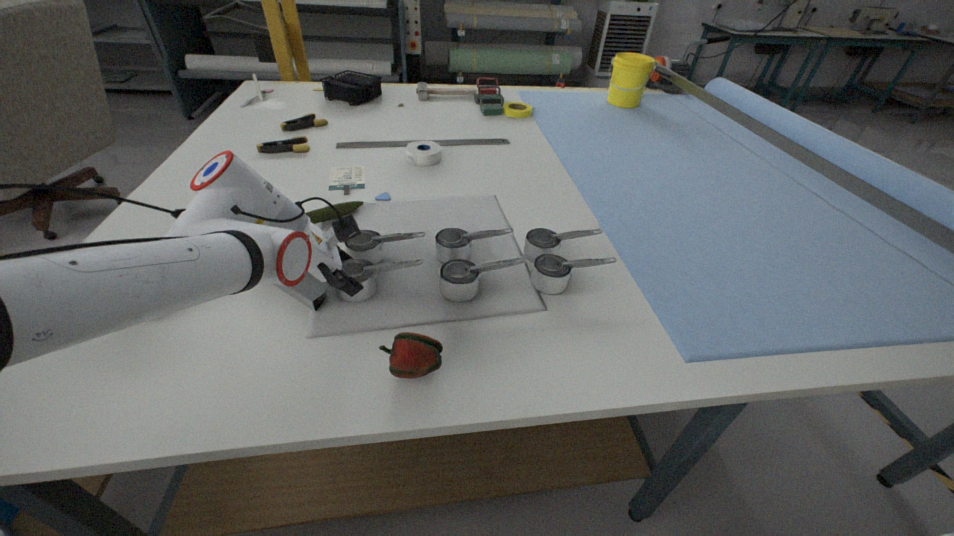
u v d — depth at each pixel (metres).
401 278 0.899
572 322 0.832
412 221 1.069
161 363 0.700
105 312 0.334
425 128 1.550
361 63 3.495
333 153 1.344
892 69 5.226
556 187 1.260
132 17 3.791
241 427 0.623
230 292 0.484
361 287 0.804
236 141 1.368
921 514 1.407
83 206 2.460
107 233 0.957
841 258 1.065
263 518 1.047
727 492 1.416
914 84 5.209
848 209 1.270
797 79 4.479
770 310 0.896
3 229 2.253
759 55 4.854
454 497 1.111
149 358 0.706
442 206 1.133
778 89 5.167
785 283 0.971
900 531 1.362
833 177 1.118
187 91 3.485
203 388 0.669
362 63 3.497
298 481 1.118
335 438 0.621
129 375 0.680
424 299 0.854
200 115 3.605
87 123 2.246
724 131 1.727
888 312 0.916
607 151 1.492
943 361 0.816
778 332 0.846
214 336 0.750
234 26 3.834
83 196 2.379
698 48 4.608
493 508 1.330
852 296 0.950
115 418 0.623
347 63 3.478
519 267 0.952
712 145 1.602
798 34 4.201
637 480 1.427
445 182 1.240
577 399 0.696
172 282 0.391
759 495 1.416
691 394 0.718
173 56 3.315
